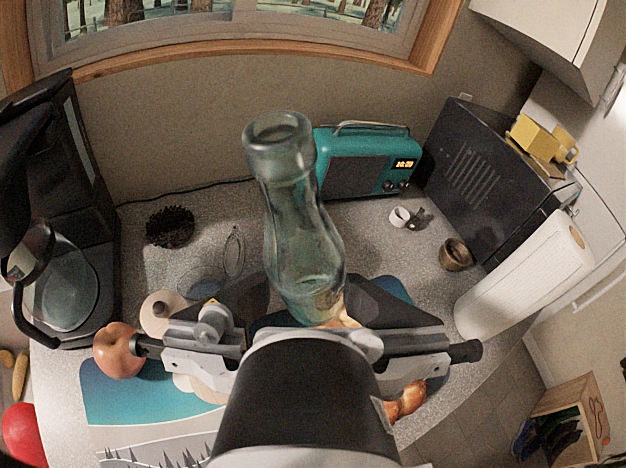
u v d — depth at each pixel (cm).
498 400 117.0
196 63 33.4
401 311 13.4
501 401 116.6
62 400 20.9
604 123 39.5
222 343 10.6
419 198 66.2
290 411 5.3
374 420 5.6
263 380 6.7
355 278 18.2
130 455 20.4
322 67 43.7
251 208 52.1
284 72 41.8
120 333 25.5
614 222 44.4
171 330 11.0
